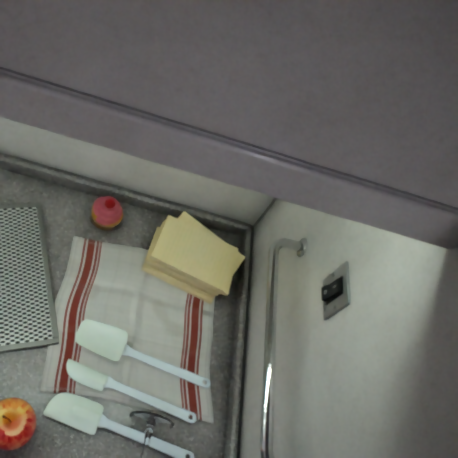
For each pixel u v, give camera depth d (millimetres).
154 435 868
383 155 412
